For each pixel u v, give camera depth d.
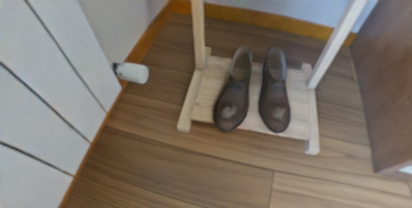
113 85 0.470
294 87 0.677
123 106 0.692
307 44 0.874
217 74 0.708
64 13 0.286
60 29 0.287
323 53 0.575
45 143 0.300
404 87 0.500
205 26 0.936
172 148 0.609
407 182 0.530
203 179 0.557
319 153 0.593
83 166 0.569
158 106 0.692
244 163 0.582
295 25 0.883
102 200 0.517
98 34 0.546
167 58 0.819
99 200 0.516
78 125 0.375
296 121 0.604
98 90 0.418
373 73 0.654
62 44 0.298
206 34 0.902
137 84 0.745
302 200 0.517
